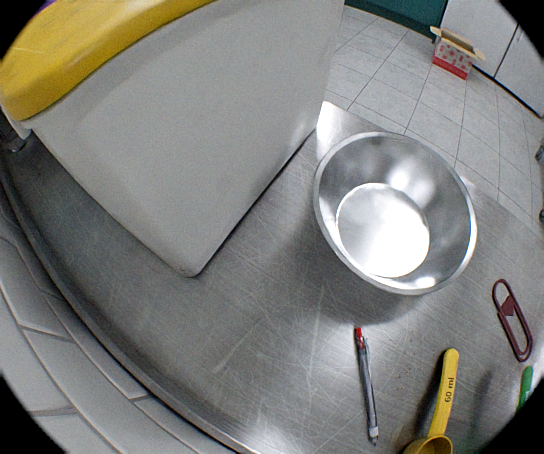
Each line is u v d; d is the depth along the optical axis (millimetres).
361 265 302
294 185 350
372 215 330
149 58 98
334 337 268
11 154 402
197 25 108
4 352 83
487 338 252
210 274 299
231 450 191
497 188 1105
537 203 1071
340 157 306
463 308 274
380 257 305
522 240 312
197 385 243
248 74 173
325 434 218
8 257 185
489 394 215
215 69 142
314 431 221
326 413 230
